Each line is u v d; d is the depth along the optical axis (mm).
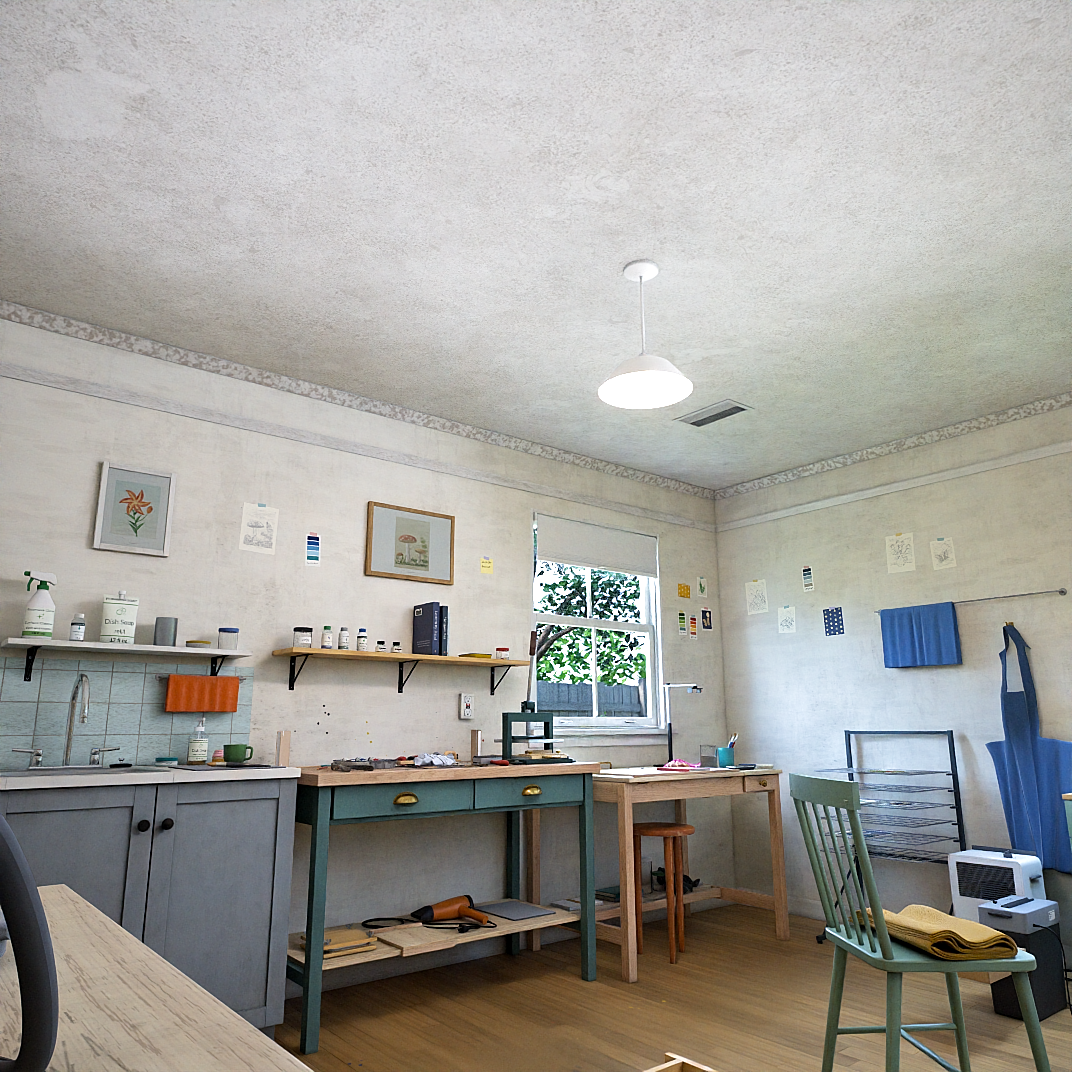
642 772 3732
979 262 2708
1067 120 2073
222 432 3388
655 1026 2844
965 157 2207
